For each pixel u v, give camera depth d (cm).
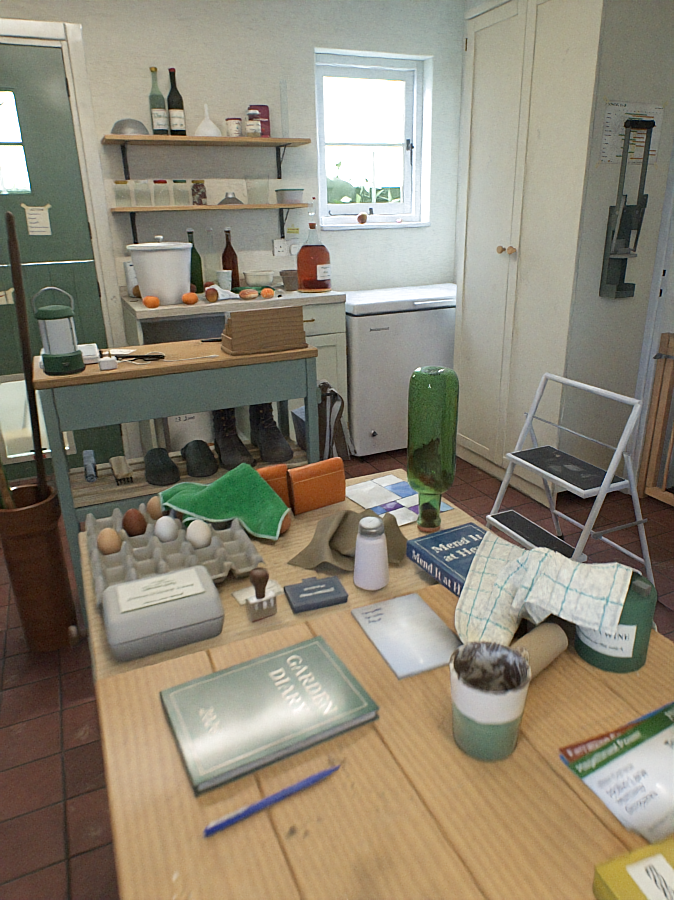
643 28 222.9
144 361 184.1
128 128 299.1
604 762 64.2
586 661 78.8
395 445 345.2
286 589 96.8
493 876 53.9
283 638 84.8
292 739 66.5
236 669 76.9
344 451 212.6
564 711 71.3
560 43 233.5
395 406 337.2
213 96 309.3
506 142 268.5
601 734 67.7
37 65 277.5
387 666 79.1
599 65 221.0
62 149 291.2
